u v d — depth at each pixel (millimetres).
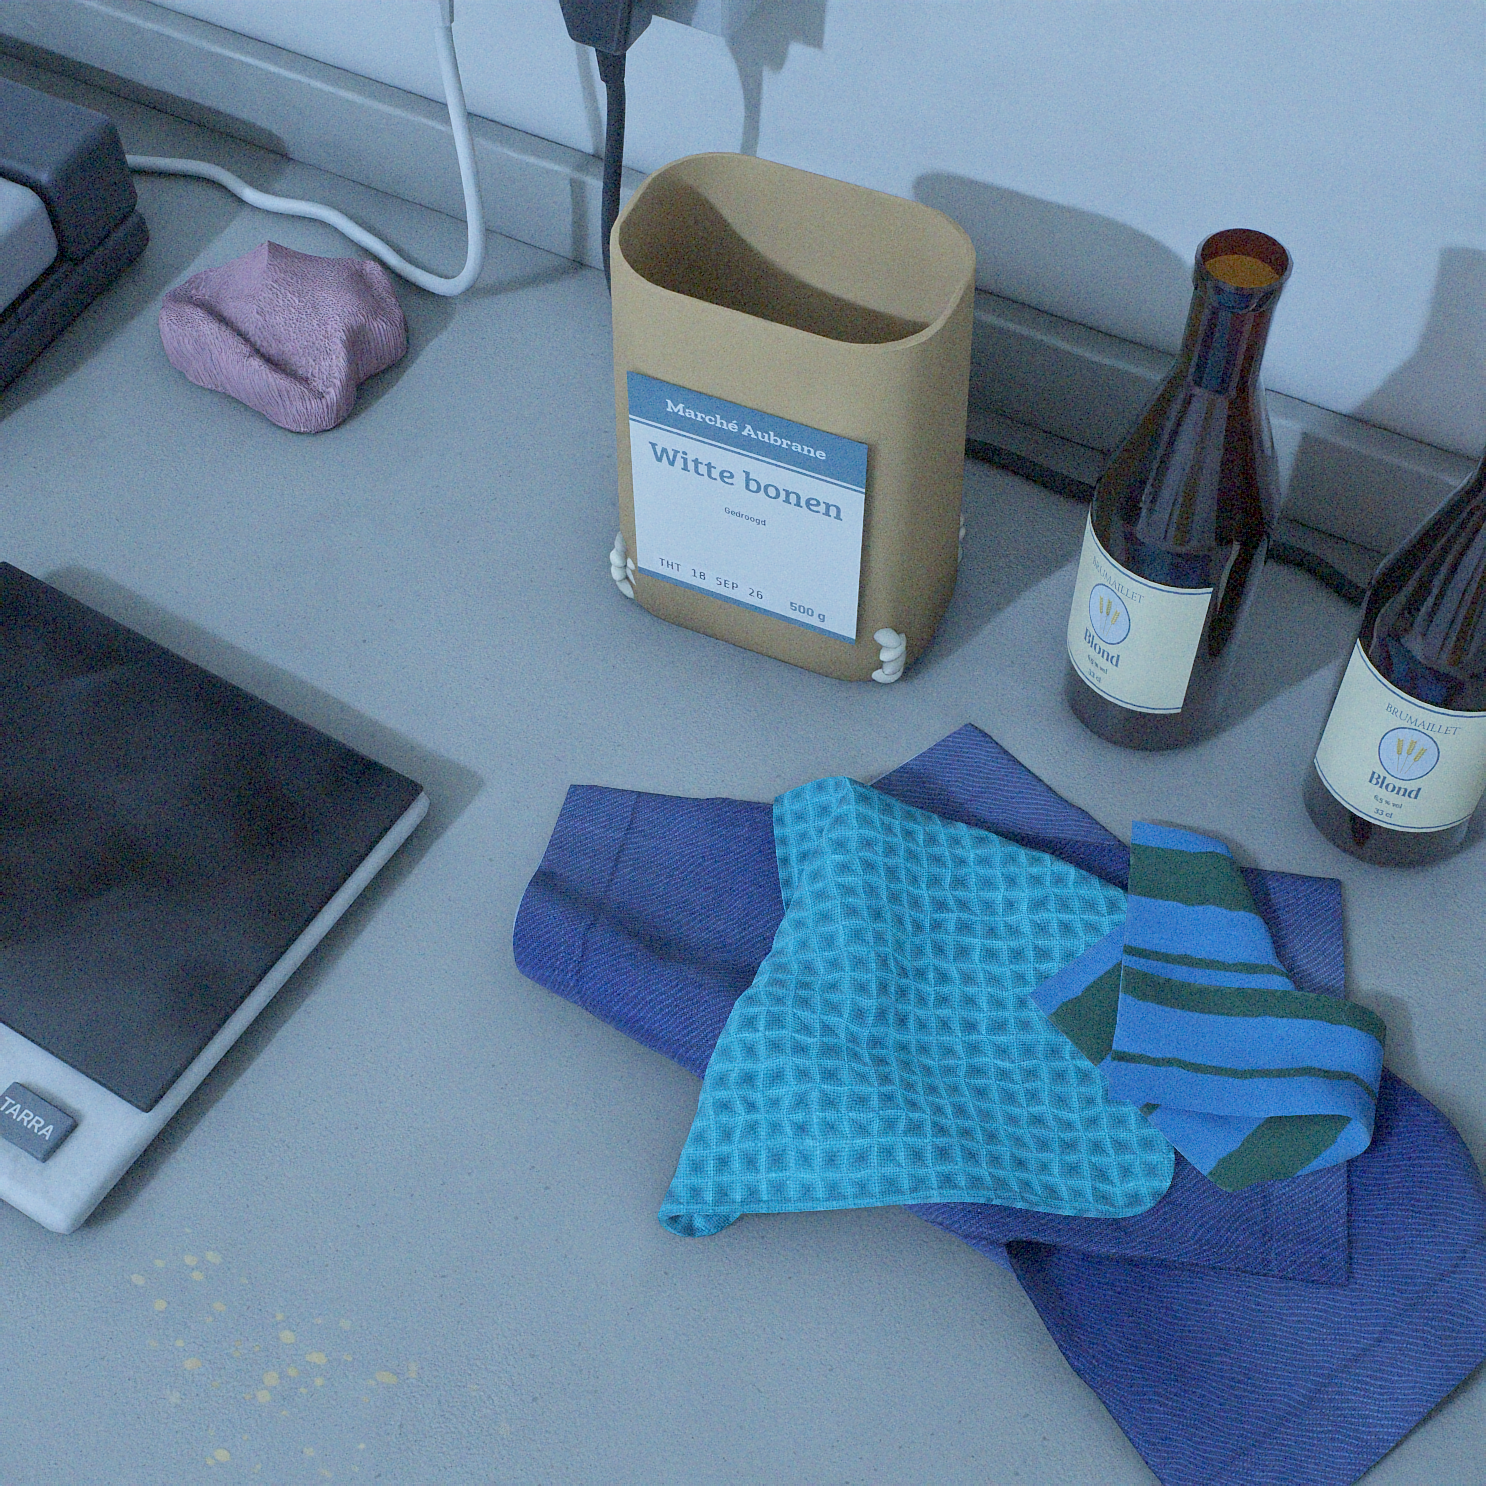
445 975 720
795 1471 624
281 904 712
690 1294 655
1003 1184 653
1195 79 721
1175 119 737
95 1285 659
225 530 835
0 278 844
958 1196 646
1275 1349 640
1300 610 806
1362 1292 647
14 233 842
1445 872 739
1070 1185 661
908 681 789
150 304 909
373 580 820
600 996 692
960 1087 681
